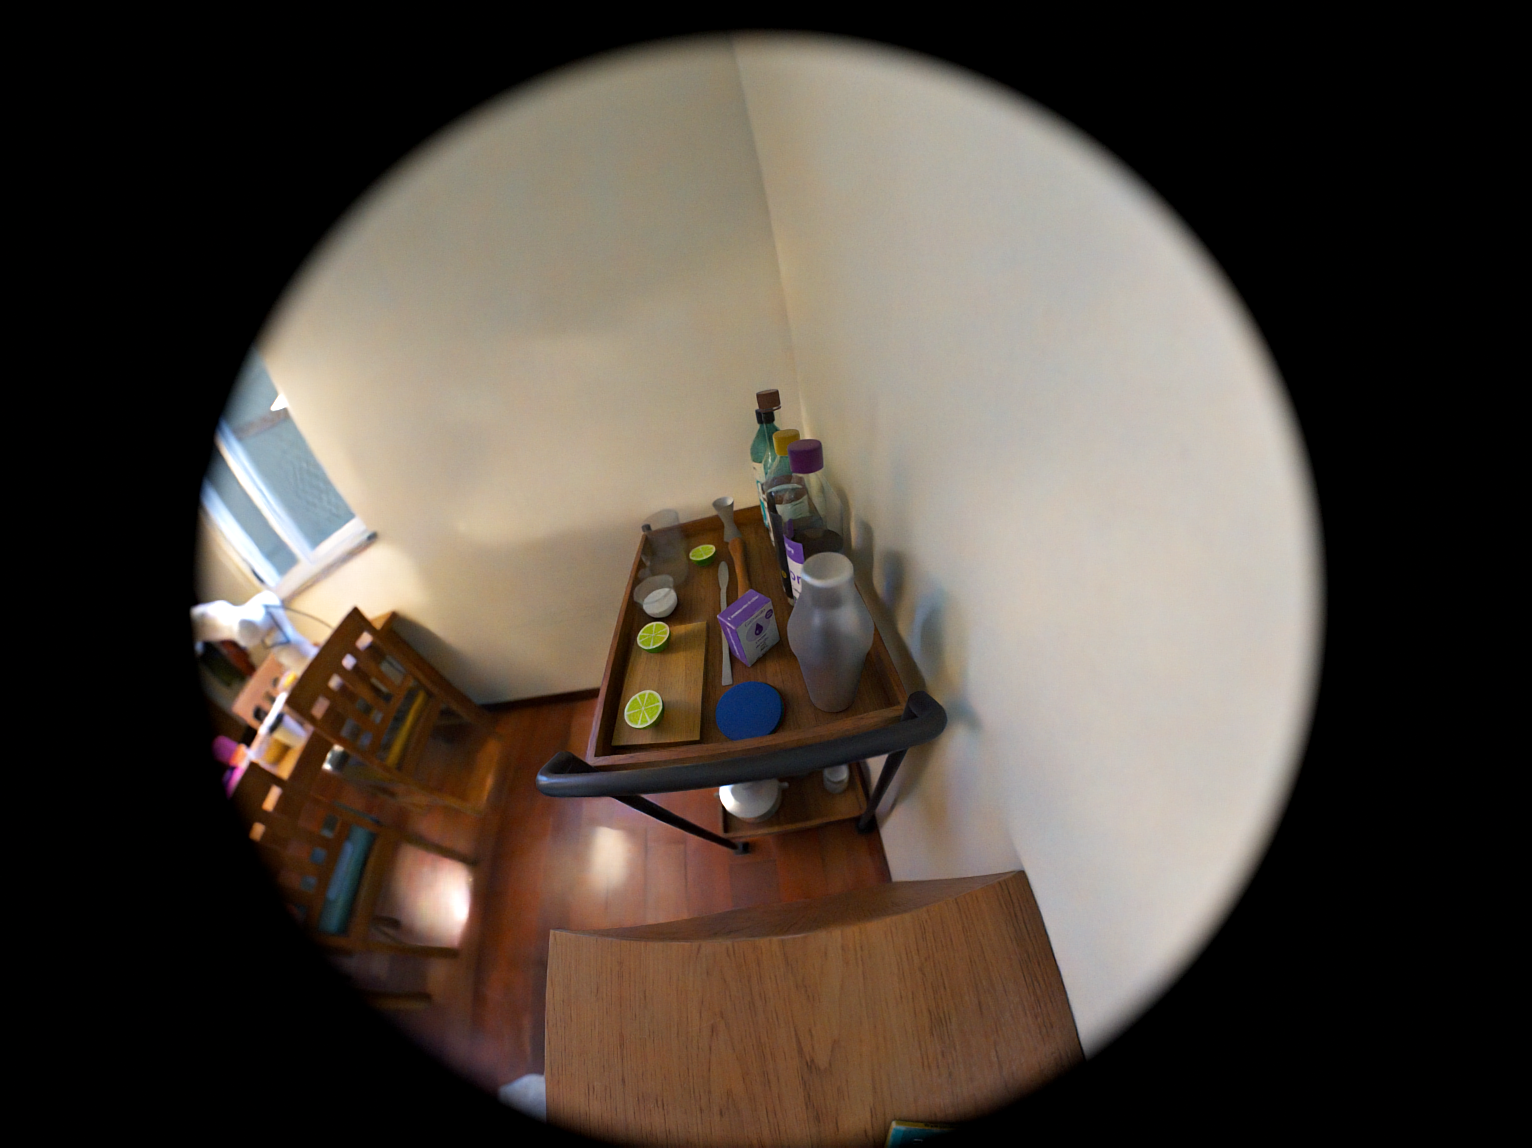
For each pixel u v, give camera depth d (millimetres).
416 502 695
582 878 839
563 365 576
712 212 417
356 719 644
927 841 411
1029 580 170
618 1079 105
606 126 263
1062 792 149
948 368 189
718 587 608
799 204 298
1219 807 52
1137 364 69
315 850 465
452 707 1075
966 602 251
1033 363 119
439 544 798
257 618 403
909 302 198
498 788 1108
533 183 309
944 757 335
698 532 754
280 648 484
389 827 616
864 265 233
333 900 366
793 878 791
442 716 1449
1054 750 158
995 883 180
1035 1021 95
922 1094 81
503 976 569
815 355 485
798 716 399
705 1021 144
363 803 1038
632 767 361
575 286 472
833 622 280
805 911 366
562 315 506
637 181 354
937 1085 83
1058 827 149
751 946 185
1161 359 58
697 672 460
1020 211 78
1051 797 159
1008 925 153
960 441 206
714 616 555
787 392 687
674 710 420
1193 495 64
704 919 392
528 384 584
